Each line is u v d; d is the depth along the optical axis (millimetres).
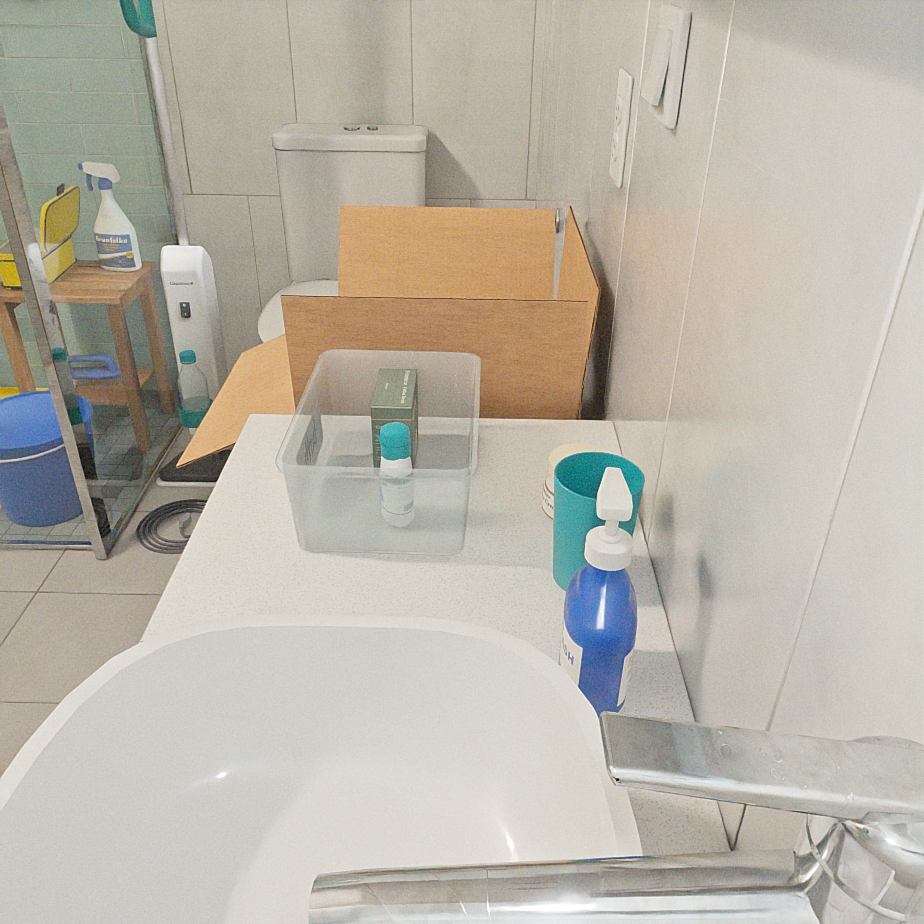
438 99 2160
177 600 696
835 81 386
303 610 687
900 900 223
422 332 946
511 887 257
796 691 417
